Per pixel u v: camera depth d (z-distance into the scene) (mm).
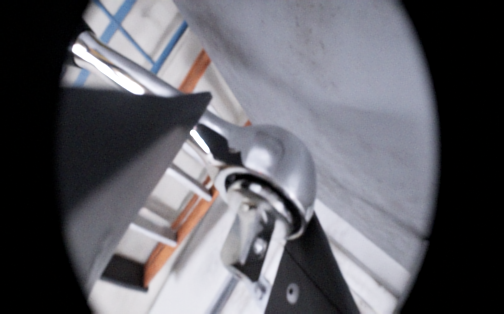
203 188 934
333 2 68
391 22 56
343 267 600
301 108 155
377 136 107
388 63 69
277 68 137
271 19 103
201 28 178
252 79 184
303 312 57
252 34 127
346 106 110
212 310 835
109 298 963
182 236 948
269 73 151
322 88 116
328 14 74
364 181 164
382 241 253
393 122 89
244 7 111
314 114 147
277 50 121
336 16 72
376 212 194
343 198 249
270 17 102
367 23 64
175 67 875
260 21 111
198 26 179
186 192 1106
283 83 146
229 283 851
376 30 63
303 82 126
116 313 1015
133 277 931
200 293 983
